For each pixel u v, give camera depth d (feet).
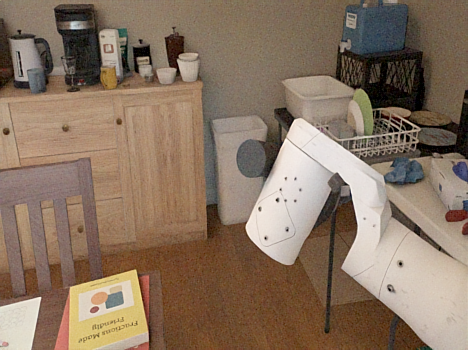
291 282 8.013
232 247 9.006
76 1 8.645
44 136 7.794
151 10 8.996
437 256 1.339
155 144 8.299
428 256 1.331
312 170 1.429
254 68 9.872
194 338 6.912
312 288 7.863
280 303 7.543
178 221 8.942
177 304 7.586
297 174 1.439
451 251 4.364
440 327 1.280
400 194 5.147
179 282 8.090
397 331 6.983
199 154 8.564
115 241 8.729
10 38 7.809
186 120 8.293
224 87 9.846
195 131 8.398
